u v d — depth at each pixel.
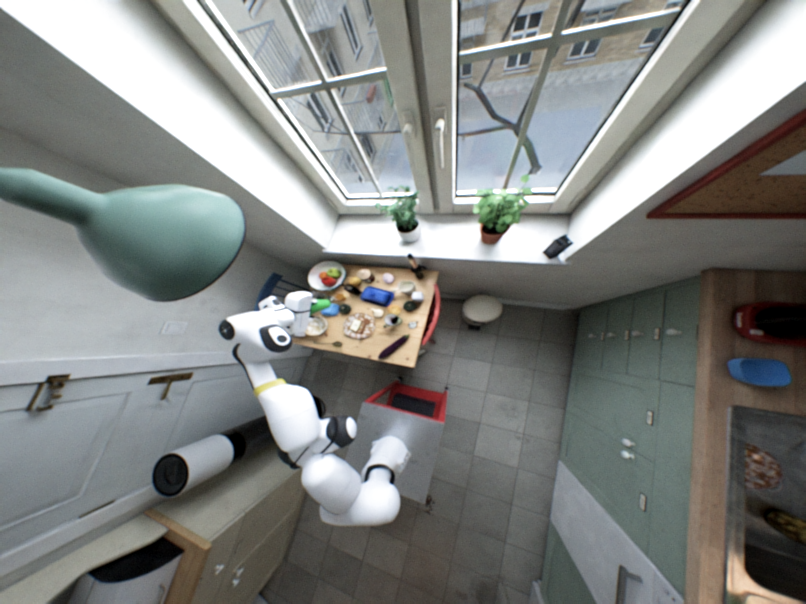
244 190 0.673
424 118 0.557
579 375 1.297
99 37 0.378
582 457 1.110
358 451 0.983
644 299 0.952
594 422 1.075
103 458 0.865
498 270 1.013
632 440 0.850
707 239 0.559
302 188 0.860
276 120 0.612
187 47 0.480
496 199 0.687
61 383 0.714
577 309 1.480
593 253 0.720
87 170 0.684
